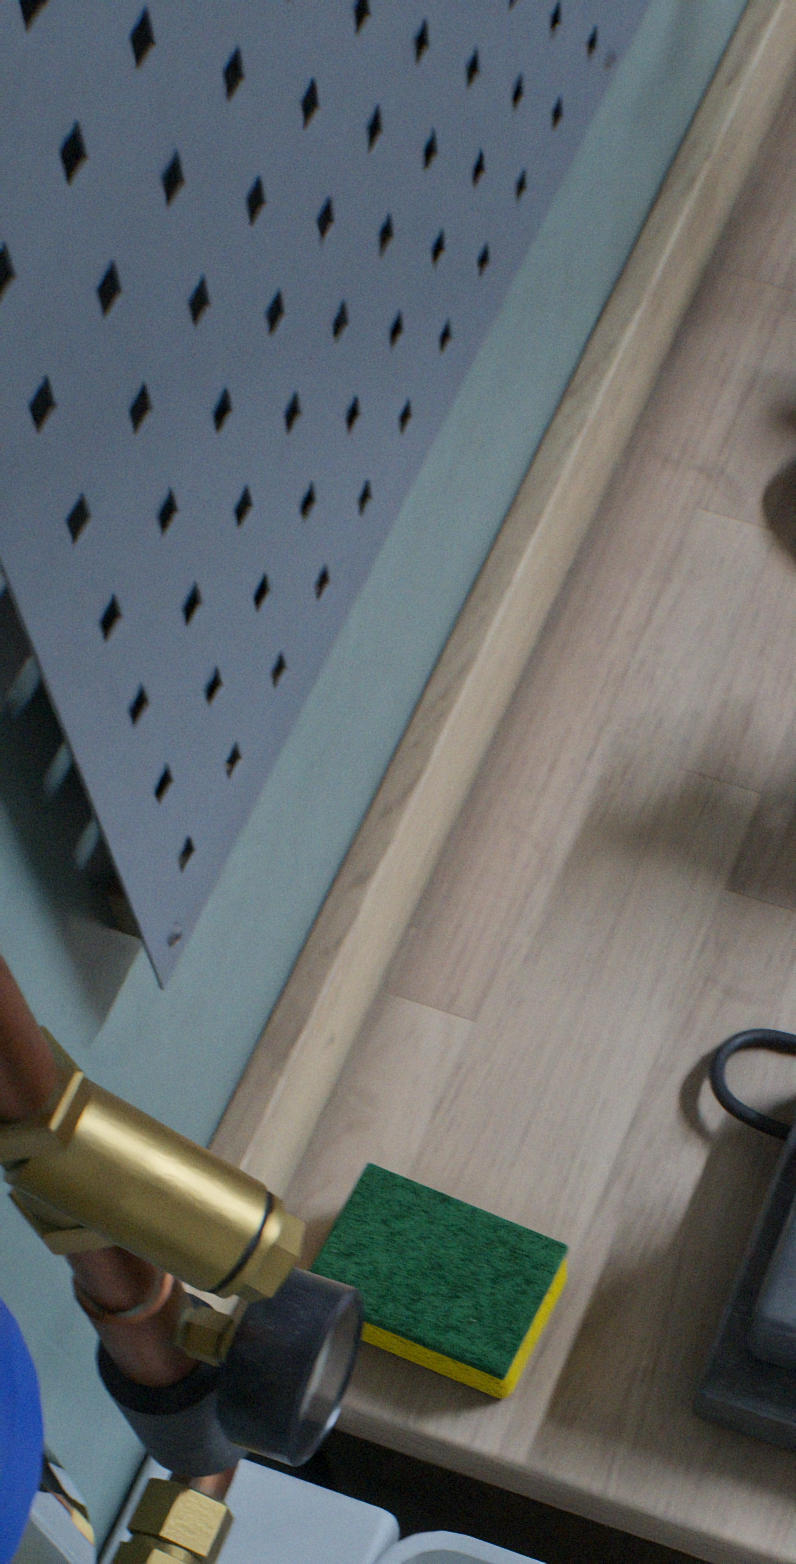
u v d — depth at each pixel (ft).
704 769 3.329
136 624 1.946
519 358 3.025
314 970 2.940
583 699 3.372
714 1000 3.188
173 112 1.703
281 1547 2.961
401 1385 2.975
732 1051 3.126
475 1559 2.967
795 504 3.507
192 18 1.683
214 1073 2.780
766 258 3.688
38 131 1.527
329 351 2.169
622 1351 2.994
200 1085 2.743
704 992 3.193
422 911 3.238
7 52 1.459
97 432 1.756
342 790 2.901
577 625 3.421
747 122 3.610
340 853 2.984
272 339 2.026
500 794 3.311
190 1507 2.421
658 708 3.367
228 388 1.969
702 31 3.377
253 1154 2.859
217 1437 2.277
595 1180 3.085
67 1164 1.656
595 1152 3.100
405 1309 2.884
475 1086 3.136
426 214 2.301
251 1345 1.974
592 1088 3.136
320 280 2.088
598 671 3.391
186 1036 2.634
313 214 2.022
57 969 2.204
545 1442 2.947
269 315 2.175
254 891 2.697
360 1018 3.141
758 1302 2.722
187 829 2.224
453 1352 2.863
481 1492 3.535
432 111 2.221
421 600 2.959
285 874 2.790
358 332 2.226
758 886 3.257
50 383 1.659
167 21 1.649
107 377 1.742
